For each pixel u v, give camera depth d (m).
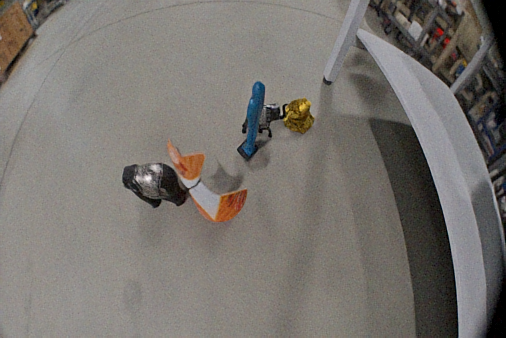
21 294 0.225
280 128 0.519
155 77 0.592
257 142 0.494
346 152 0.504
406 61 0.430
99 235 0.361
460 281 0.126
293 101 0.519
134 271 0.341
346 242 0.393
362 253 0.381
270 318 0.324
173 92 0.559
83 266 0.322
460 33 0.557
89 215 0.377
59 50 0.808
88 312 0.279
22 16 0.806
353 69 0.721
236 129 0.507
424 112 0.302
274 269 0.367
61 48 0.817
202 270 0.358
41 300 0.248
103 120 0.506
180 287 0.340
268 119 0.432
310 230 0.404
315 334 0.307
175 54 0.654
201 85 0.576
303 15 0.933
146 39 0.719
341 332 0.305
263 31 0.766
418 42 0.815
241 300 0.338
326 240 0.395
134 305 0.310
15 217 0.317
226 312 0.326
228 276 0.357
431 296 0.304
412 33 0.863
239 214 0.412
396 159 0.516
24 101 0.586
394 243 0.389
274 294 0.345
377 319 0.307
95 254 0.340
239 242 0.387
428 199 0.456
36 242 0.310
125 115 0.515
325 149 0.501
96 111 0.523
